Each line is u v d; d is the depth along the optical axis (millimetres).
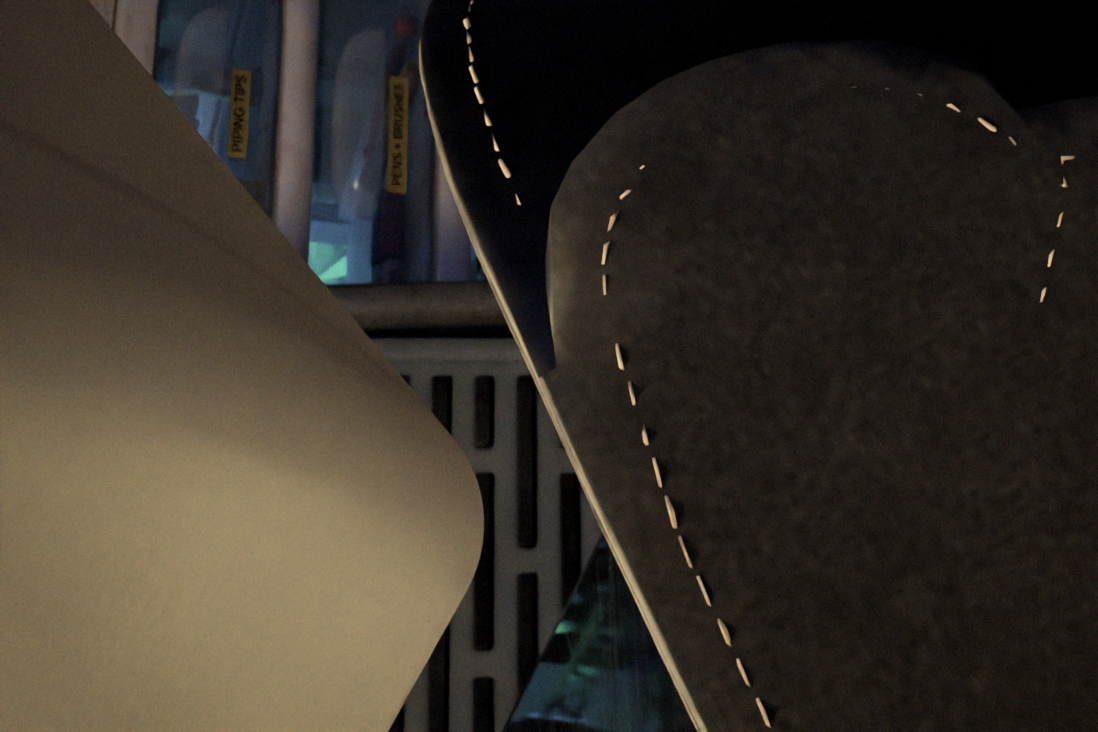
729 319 256
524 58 284
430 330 1590
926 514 248
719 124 269
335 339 117
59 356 93
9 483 92
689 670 244
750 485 249
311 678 117
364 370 116
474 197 270
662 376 254
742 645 244
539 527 1493
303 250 1817
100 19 141
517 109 277
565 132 274
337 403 110
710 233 261
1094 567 246
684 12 285
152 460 98
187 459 100
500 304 266
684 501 249
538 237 266
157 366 98
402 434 116
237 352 103
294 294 117
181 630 106
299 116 1860
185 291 102
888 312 255
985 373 252
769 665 244
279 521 107
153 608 104
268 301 110
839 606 245
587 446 251
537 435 1520
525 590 1472
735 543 247
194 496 102
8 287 91
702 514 248
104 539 99
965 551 246
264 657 113
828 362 253
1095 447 250
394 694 124
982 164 262
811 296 257
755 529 247
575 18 288
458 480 122
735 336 255
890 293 256
